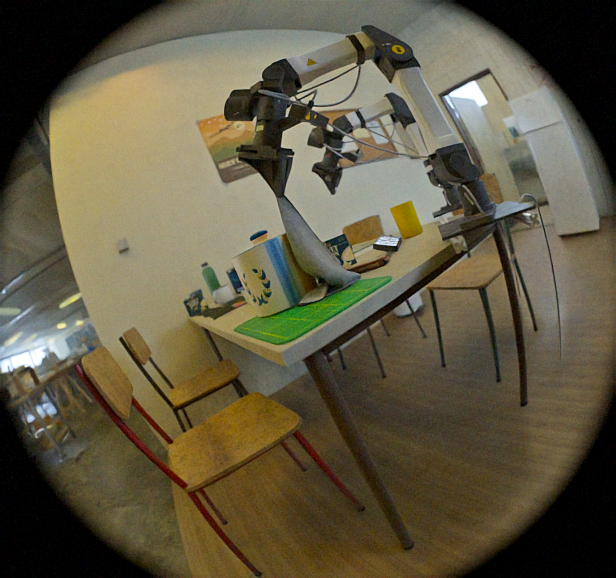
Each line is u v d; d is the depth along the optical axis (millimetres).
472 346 1436
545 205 3576
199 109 1851
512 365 1091
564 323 1074
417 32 2515
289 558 641
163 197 1743
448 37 2241
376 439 1129
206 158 1882
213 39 1876
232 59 1968
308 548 670
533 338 1158
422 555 490
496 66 2030
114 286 1580
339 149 944
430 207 2885
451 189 906
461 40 2137
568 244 1840
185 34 1696
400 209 823
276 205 2109
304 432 1405
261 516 889
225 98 1945
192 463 668
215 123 1908
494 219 422
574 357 834
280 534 768
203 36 1828
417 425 1092
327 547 654
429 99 451
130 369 1595
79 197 1452
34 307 6836
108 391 513
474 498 599
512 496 513
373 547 595
